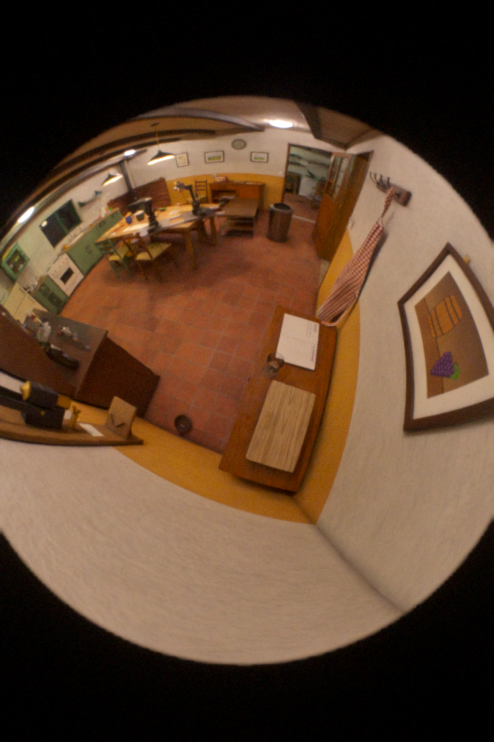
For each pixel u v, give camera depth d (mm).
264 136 825
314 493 585
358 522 282
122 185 1714
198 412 1609
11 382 259
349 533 285
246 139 958
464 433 111
